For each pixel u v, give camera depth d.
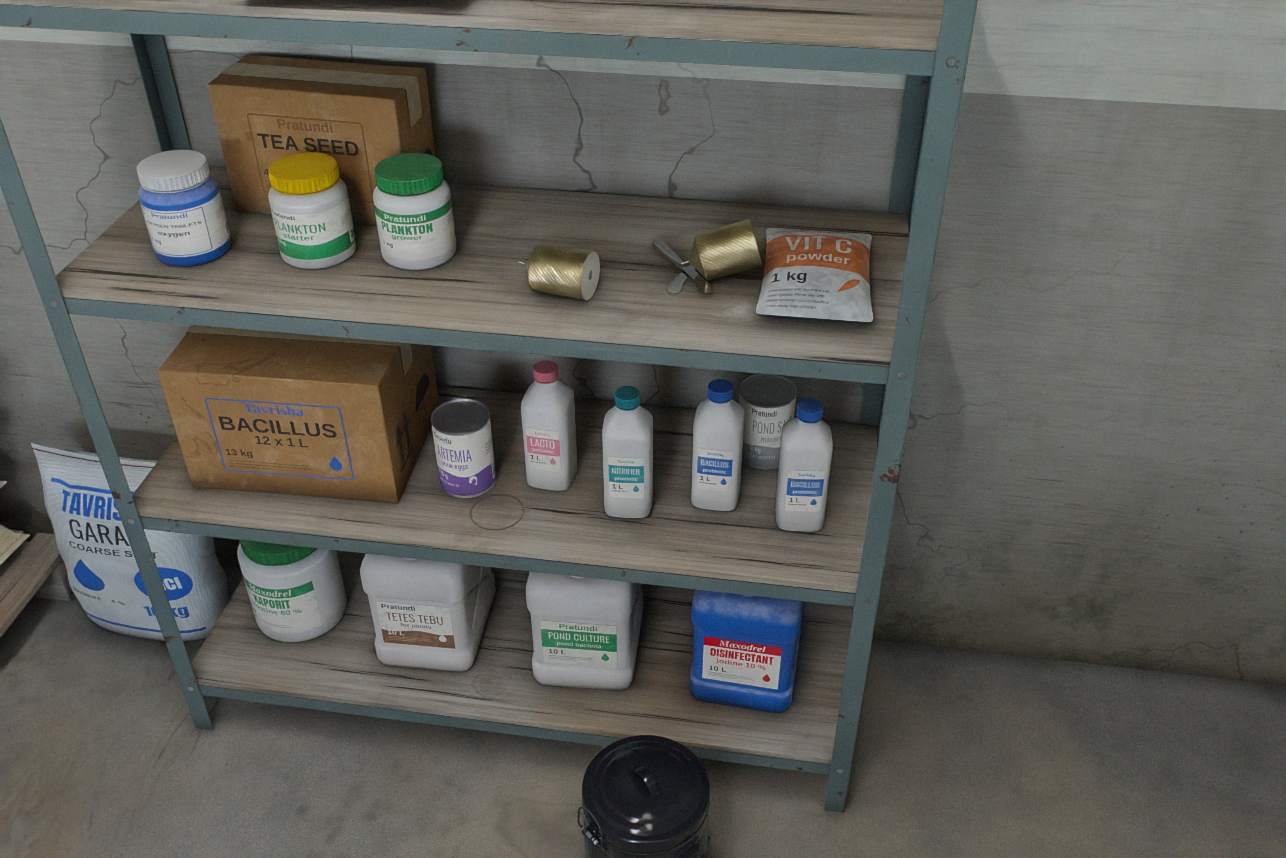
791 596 1.829
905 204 1.863
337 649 2.258
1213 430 2.031
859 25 1.331
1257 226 1.802
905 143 1.803
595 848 1.848
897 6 1.383
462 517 1.929
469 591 2.154
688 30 1.327
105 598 2.383
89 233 2.149
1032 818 2.119
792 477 1.828
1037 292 1.926
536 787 2.174
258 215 1.873
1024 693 2.346
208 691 2.211
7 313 2.293
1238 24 1.634
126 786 2.178
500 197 1.921
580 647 2.109
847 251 1.685
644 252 1.774
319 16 1.384
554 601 2.040
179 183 1.671
